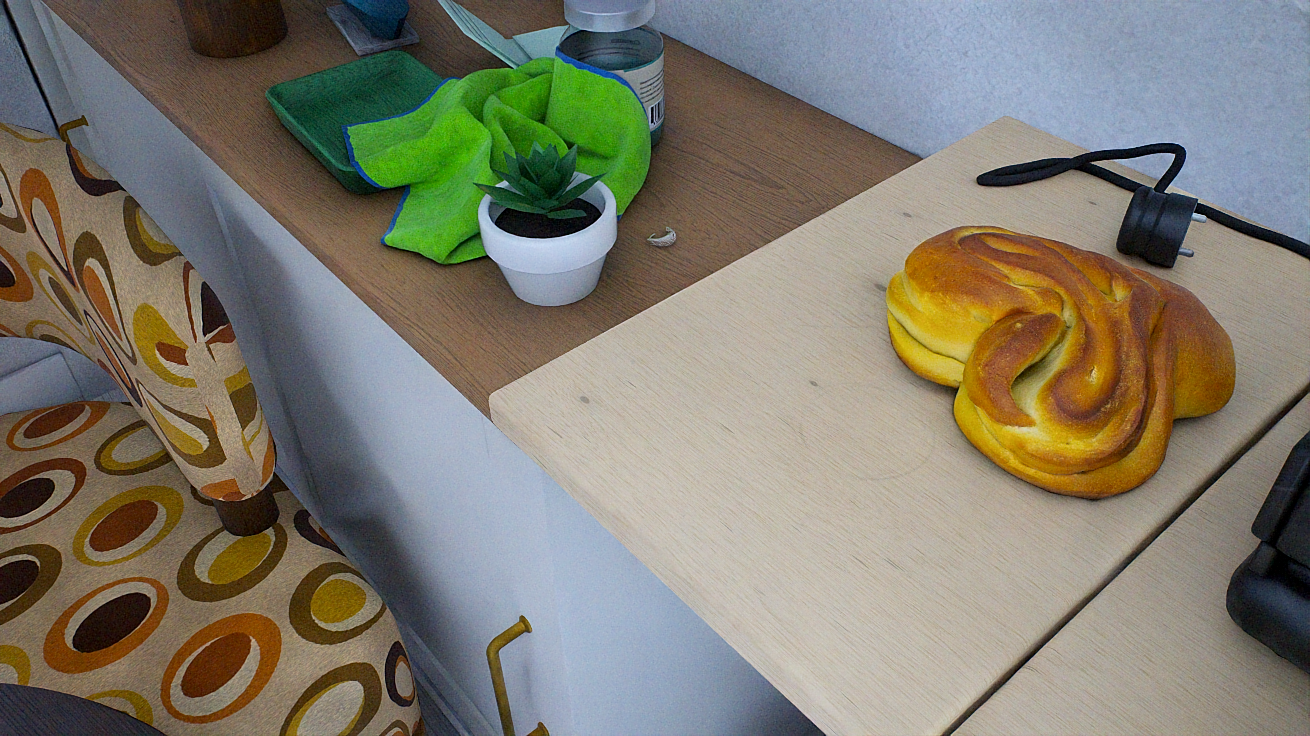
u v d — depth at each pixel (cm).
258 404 92.8
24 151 95.9
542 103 85.2
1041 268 48.5
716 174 83.4
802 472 46.4
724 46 97.5
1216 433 47.7
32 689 74.5
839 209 61.7
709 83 94.8
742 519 44.5
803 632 40.3
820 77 89.9
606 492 45.8
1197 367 46.1
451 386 74.6
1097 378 45.0
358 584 98.6
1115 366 45.0
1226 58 63.5
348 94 93.0
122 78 124.0
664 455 47.4
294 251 90.2
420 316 70.8
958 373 48.3
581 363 52.1
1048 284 48.0
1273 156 64.0
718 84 94.6
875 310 54.7
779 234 77.1
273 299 106.5
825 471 46.4
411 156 78.9
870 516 44.5
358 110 91.4
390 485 103.5
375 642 95.4
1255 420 48.2
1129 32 67.4
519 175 70.0
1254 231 58.5
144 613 93.9
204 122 91.2
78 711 73.2
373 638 95.4
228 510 98.8
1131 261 57.4
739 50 96.2
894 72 83.5
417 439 89.4
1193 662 39.0
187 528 101.7
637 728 94.4
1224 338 47.6
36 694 74.2
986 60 76.5
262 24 100.2
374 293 72.9
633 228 78.0
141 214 91.7
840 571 42.4
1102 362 45.3
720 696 102.9
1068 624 40.5
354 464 111.3
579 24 78.5
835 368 51.5
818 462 46.9
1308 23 59.3
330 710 94.2
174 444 91.1
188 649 91.6
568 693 83.4
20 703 73.7
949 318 48.2
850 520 44.4
